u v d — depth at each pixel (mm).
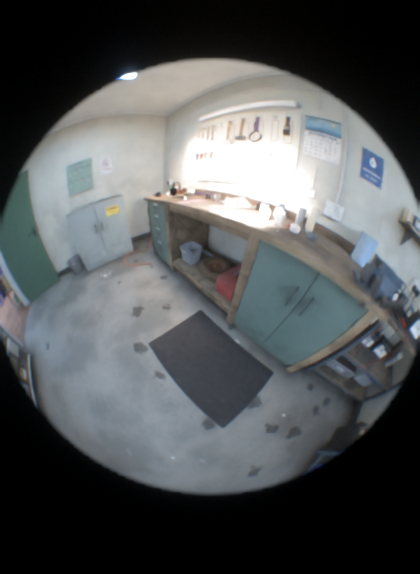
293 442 277
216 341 1024
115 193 1524
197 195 1367
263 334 876
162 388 681
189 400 640
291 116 347
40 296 901
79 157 667
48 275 1024
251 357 922
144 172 1646
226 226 758
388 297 145
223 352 954
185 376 777
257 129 586
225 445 362
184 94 511
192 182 1538
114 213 1417
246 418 535
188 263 1515
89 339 811
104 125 553
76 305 1040
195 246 1537
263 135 626
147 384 680
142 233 2339
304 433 314
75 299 1098
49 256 1030
